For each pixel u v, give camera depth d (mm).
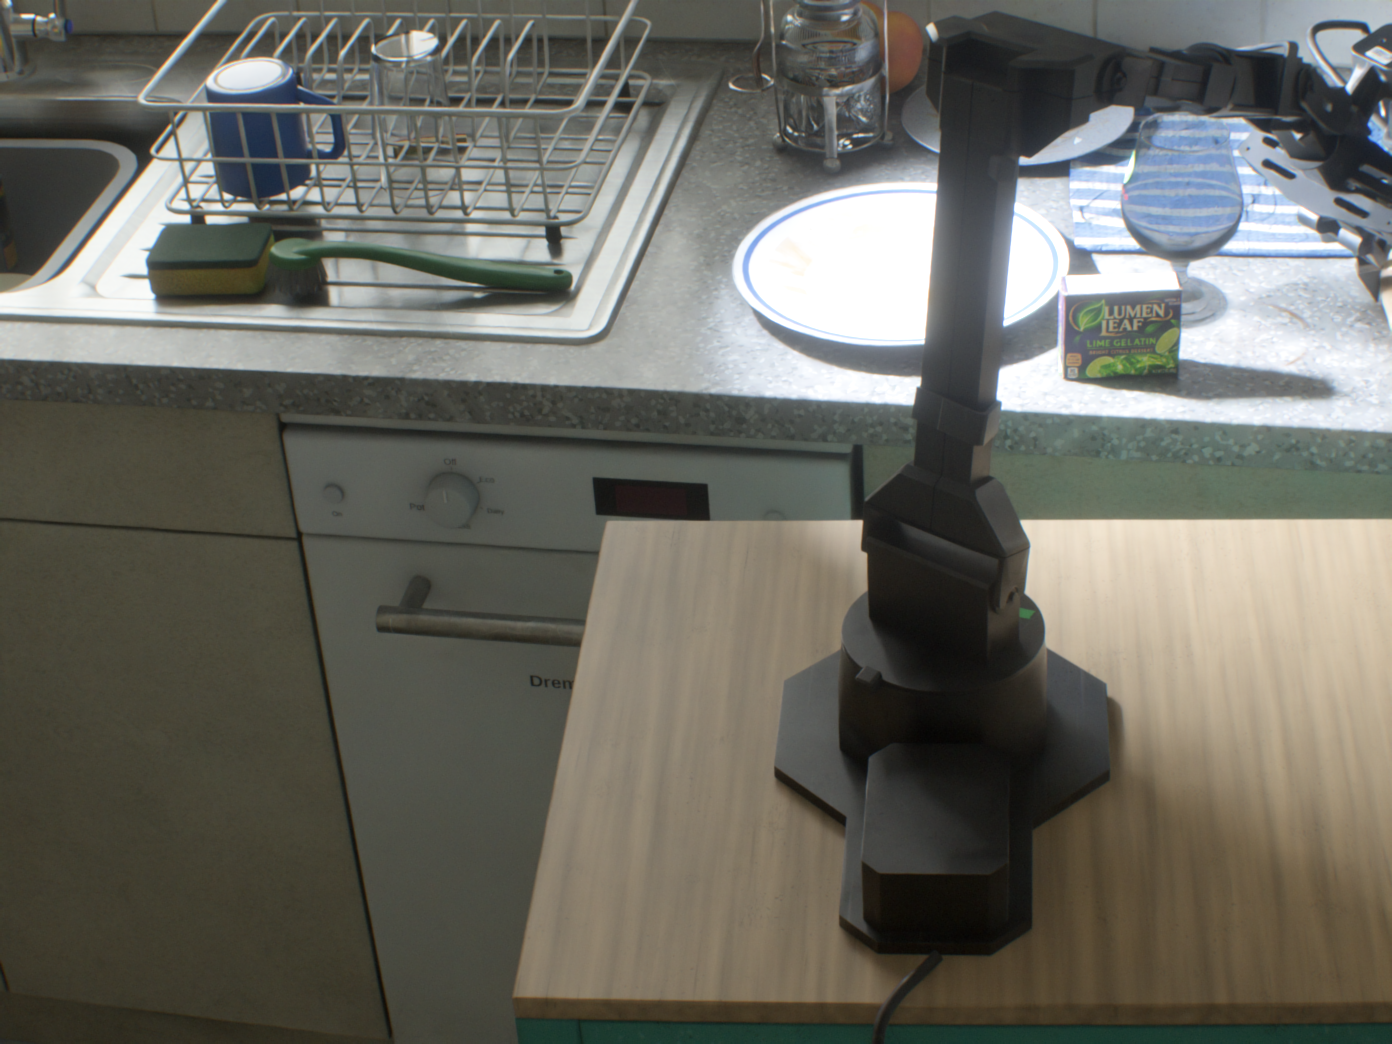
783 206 2185
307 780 2302
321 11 2387
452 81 2428
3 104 2474
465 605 2139
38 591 2238
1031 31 1474
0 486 2180
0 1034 2689
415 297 2102
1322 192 1790
